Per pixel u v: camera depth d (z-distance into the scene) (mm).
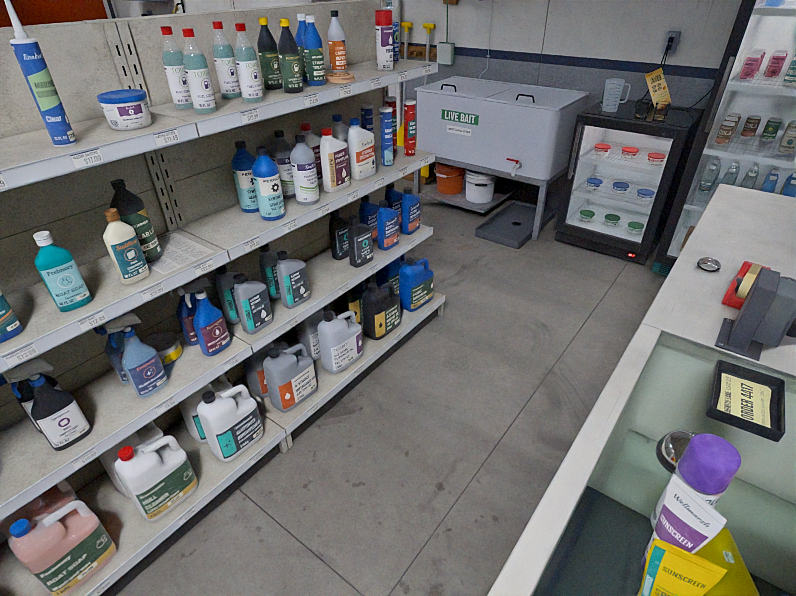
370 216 2219
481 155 3354
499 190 3889
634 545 1252
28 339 1126
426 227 2436
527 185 3877
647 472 1245
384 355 2345
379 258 2182
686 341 1028
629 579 1183
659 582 519
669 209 3128
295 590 1509
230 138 1657
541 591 897
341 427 2042
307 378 1942
